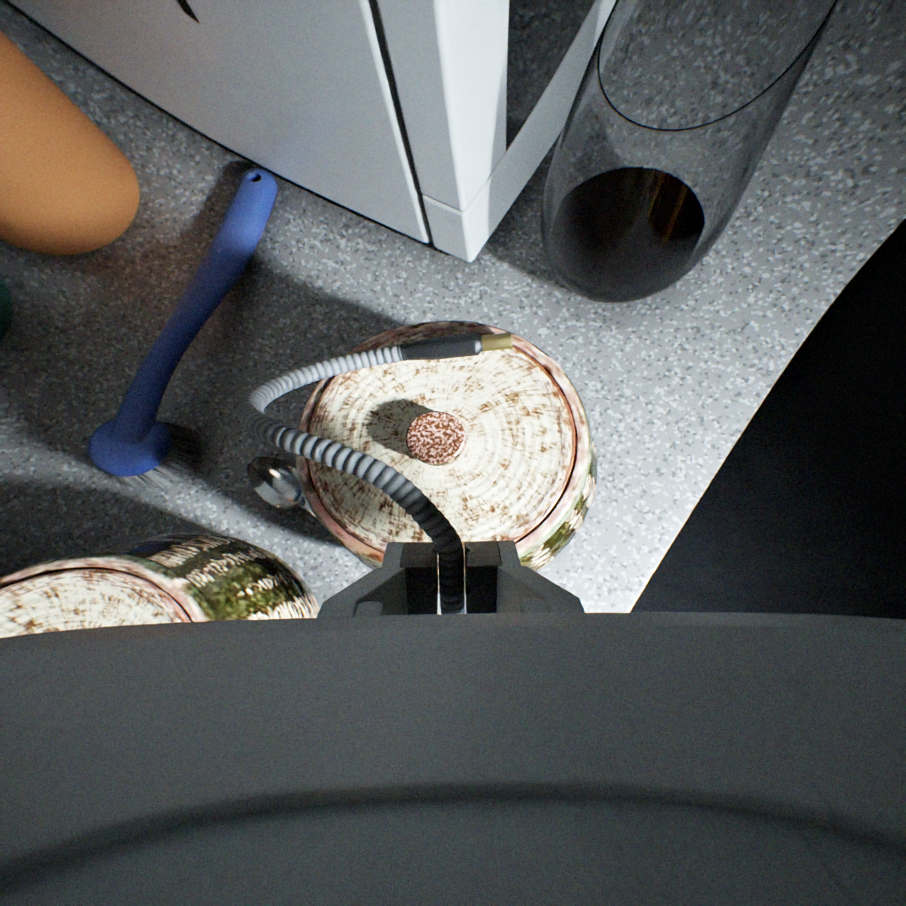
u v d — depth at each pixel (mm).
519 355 204
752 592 1130
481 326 209
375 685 85
